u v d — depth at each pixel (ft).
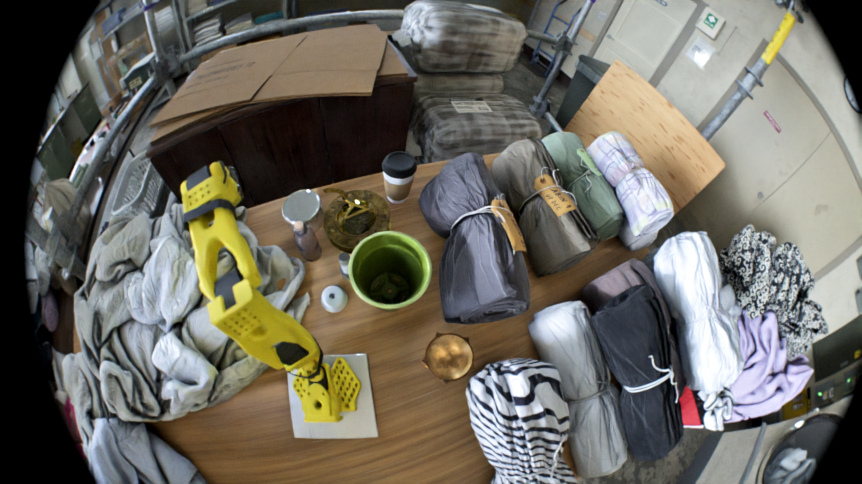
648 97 2.875
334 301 1.356
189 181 0.597
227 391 0.882
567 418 1.063
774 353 1.129
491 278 1.264
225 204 0.641
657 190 1.582
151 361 0.655
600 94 3.443
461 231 1.435
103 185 1.143
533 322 1.509
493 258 1.278
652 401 0.903
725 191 5.203
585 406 1.191
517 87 8.524
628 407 1.032
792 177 2.692
